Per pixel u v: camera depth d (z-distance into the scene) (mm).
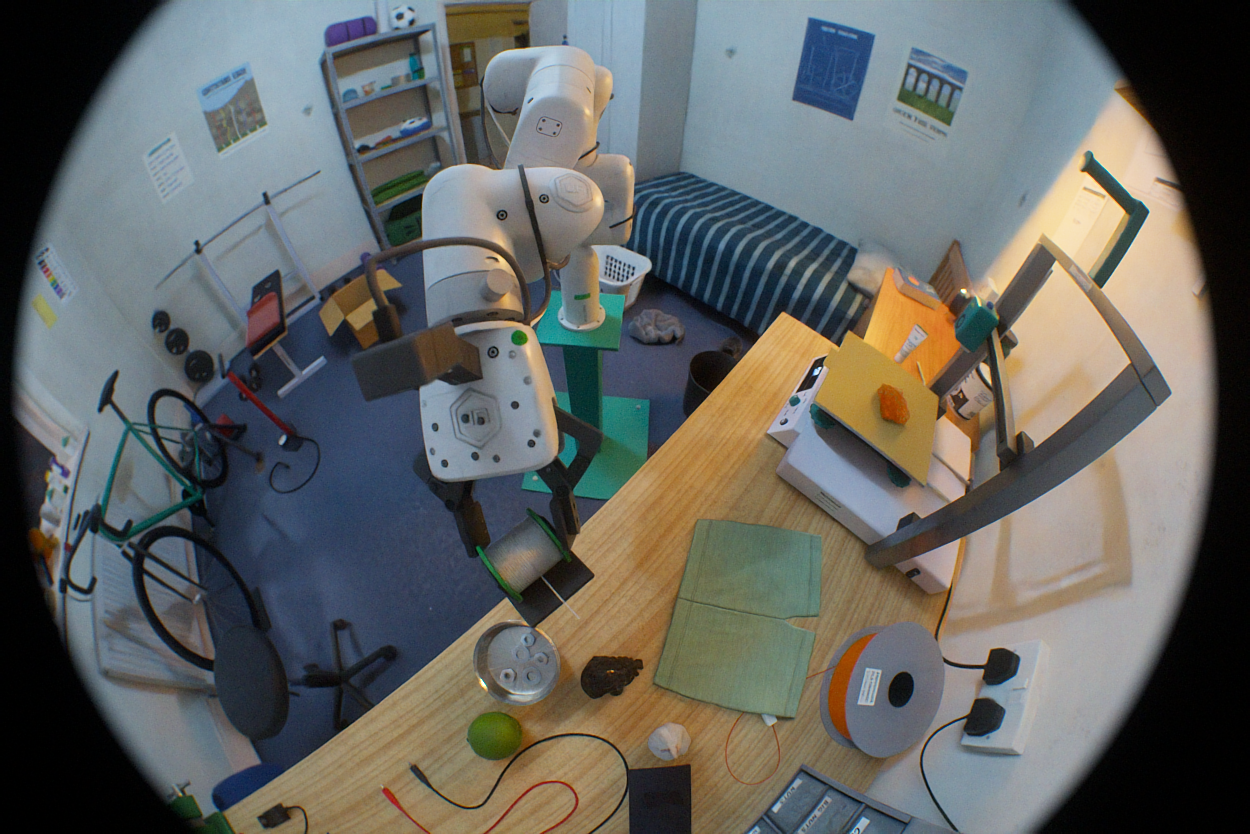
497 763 263
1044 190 425
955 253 1191
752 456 544
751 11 1166
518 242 260
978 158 885
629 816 222
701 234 1618
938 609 356
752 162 1974
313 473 1266
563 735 294
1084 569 128
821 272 1386
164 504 788
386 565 1079
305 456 1321
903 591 387
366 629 914
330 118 1439
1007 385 255
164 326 1031
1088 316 244
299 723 591
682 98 1882
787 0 983
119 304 656
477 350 214
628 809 231
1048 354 373
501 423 218
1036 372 406
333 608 933
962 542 420
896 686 277
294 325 1939
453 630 970
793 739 278
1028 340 468
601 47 1513
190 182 829
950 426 516
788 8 1022
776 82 1452
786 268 1425
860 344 544
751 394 622
